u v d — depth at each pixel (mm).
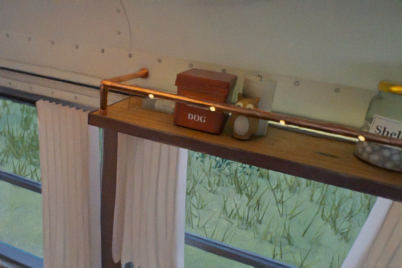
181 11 546
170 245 727
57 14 669
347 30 469
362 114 541
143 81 665
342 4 424
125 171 695
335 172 408
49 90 756
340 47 503
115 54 671
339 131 398
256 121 470
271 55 557
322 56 527
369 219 543
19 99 749
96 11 622
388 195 394
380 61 497
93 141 682
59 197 773
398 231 523
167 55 631
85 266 817
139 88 479
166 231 685
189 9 535
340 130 397
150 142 644
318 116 566
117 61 673
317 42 509
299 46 527
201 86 475
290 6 458
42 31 714
